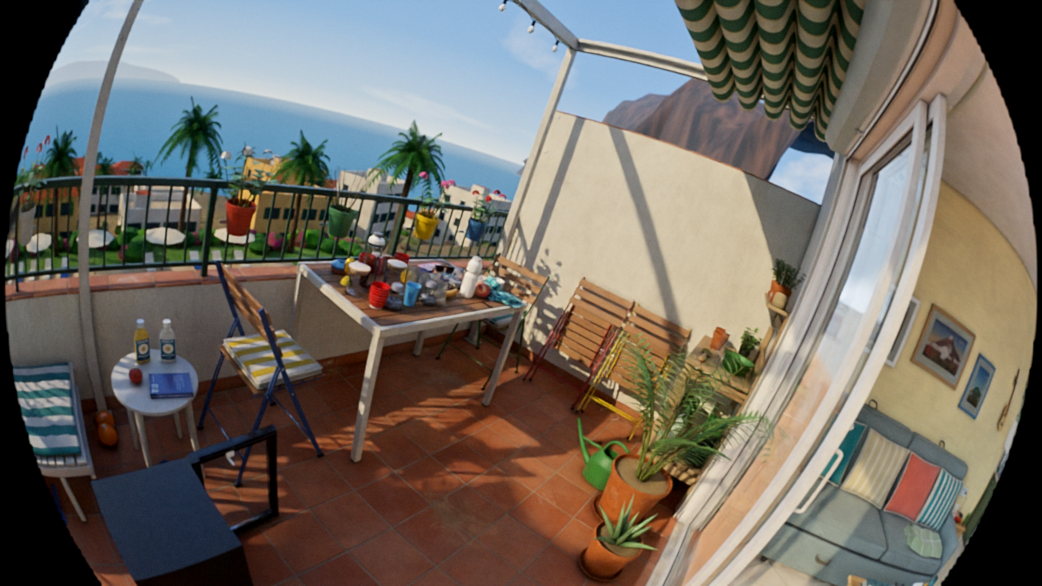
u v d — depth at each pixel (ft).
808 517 5.481
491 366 10.730
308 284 6.873
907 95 2.428
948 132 3.990
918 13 1.253
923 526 4.850
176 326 4.881
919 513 5.360
